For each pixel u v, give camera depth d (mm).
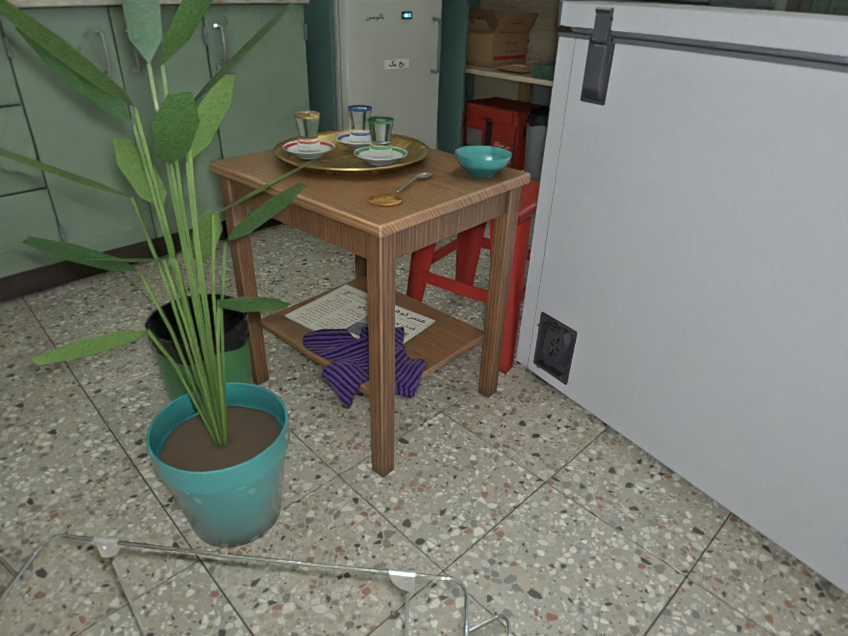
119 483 1105
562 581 948
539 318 1337
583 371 1263
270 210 863
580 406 1354
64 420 1258
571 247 1193
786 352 876
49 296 1750
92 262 773
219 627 861
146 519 1032
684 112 908
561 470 1172
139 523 1024
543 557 988
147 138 1766
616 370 1182
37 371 1412
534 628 875
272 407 1035
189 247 771
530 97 2960
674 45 888
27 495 1069
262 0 1820
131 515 1039
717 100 859
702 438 1049
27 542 977
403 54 2236
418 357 1206
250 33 1862
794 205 809
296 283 1868
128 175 813
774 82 785
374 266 906
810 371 853
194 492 866
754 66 801
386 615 888
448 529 1036
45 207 1639
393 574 650
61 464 1142
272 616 880
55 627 848
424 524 1044
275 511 1012
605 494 1117
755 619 891
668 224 989
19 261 1645
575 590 934
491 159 1120
